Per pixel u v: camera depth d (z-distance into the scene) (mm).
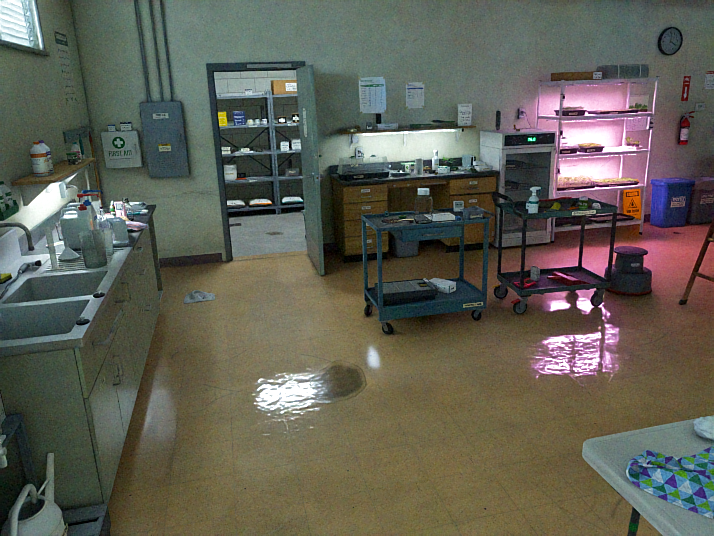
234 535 2480
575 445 3014
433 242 7077
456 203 4742
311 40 6151
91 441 2427
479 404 3435
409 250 6487
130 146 5911
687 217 7562
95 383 2506
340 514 2581
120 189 6123
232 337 4507
